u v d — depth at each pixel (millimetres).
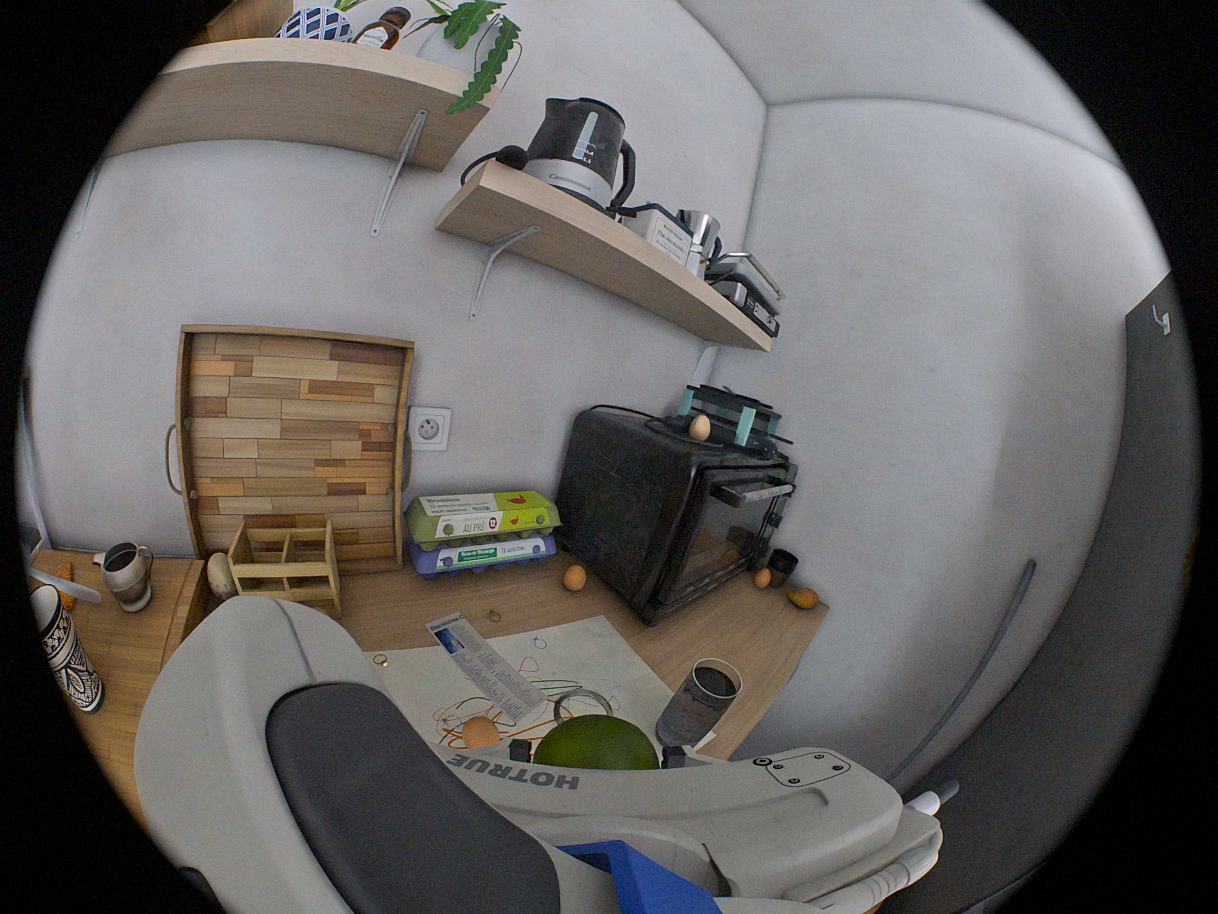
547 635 496
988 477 457
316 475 411
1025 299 317
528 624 509
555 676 419
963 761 277
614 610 603
